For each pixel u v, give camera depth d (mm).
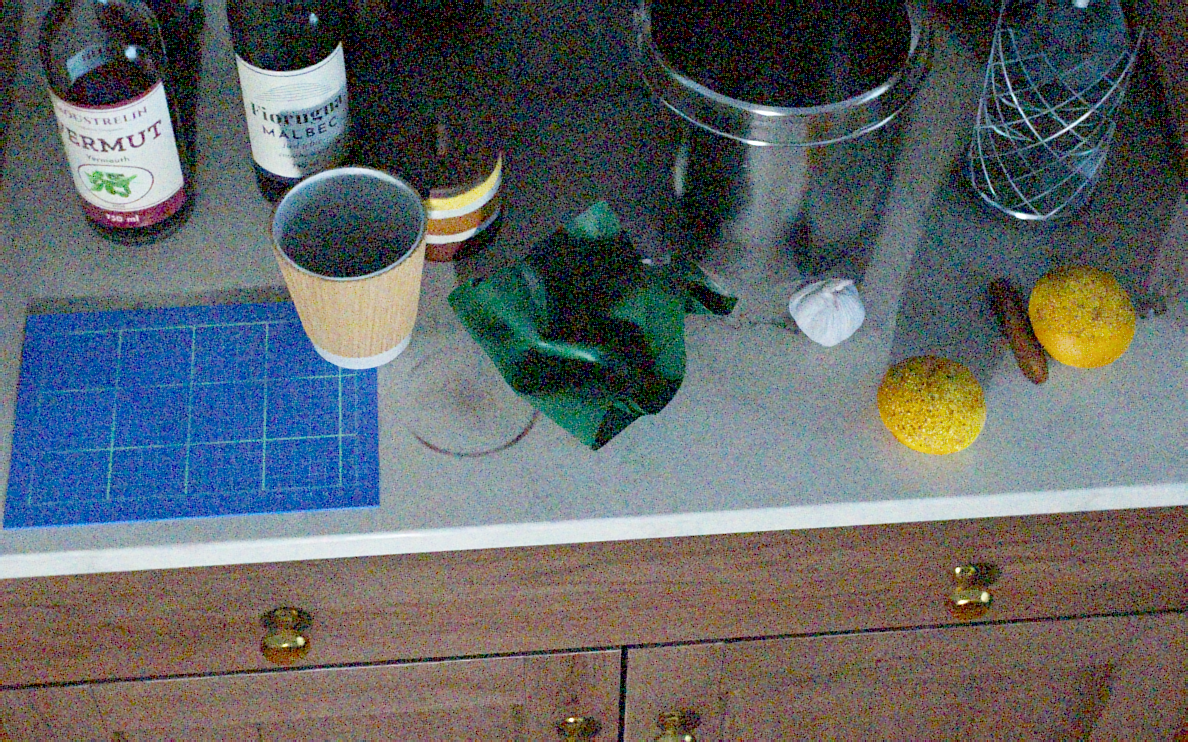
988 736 1634
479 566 1371
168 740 1533
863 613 1463
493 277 1374
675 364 1377
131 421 1373
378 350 1385
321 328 1365
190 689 1467
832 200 1395
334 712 1511
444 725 1550
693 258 1463
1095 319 1392
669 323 1373
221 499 1335
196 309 1433
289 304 1437
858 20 1444
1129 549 1425
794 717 1581
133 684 1454
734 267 1447
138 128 1380
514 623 1433
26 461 1351
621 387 1388
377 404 1385
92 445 1360
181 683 1459
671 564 1389
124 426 1370
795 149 1339
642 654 1482
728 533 1365
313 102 1404
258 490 1340
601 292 1426
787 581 1419
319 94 1401
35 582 1340
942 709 1591
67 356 1405
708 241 1437
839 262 1468
